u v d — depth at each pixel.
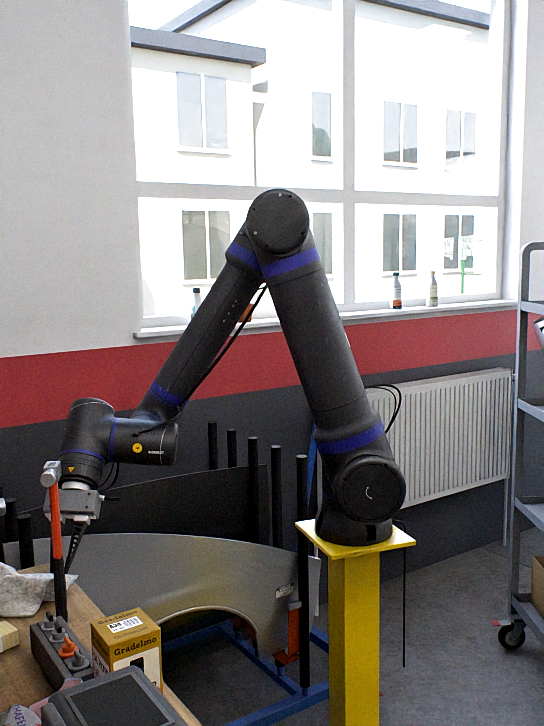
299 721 2.501
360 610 1.812
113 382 2.620
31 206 2.385
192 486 2.401
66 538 1.883
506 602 3.311
